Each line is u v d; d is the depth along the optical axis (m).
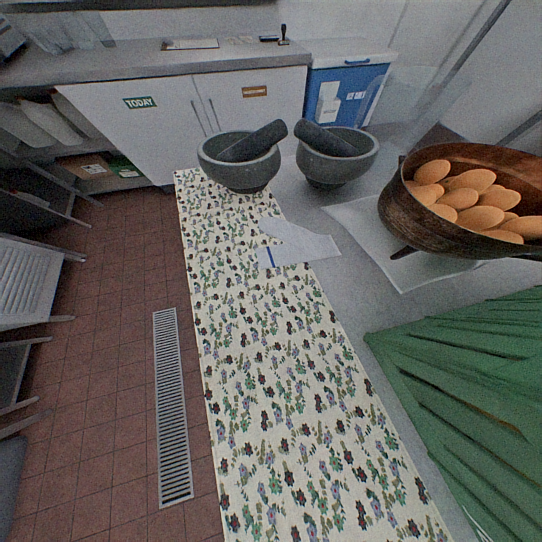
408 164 0.287
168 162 1.225
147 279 1.168
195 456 0.767
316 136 0.302
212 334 0.266
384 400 0.229
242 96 0.957
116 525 0.676
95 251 1.273
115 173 1.334
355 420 0.219
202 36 0.995
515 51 1.123
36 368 0.924
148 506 0.699
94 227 1.379
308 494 0.189
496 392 0.101
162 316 1.053
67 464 0.755
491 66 1.233
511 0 1.076
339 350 0.256
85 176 1.349
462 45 1.325
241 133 0.353
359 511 0.184
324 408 0.224
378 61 0.974
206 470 0.747
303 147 0.327
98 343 0.982
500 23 1.138
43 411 0.840
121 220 1.414
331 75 0.989
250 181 0.330
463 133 1.497
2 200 0.977
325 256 0.328
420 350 0.162
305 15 1.042
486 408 0.115
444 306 0.288
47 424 0.817
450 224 0.197
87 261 1.233
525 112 1.169
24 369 0.853
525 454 0.102
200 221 0.374
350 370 0.244
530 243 0.251
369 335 0.252
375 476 0.196
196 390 0.880
